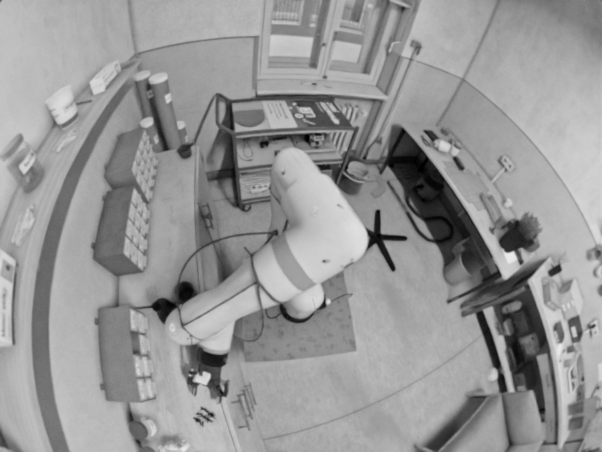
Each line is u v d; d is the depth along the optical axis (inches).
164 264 33.34
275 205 21.97
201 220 41.79
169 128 44.71
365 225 83.26
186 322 17.60
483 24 43.11
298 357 32.30
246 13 38.76
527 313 55.73
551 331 31.77
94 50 19.36
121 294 29.05
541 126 42.14
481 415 35.56
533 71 36.13
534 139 46.59
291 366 54.49
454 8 39.70
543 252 49.98
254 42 46.55
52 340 11.90
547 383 27.27
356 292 68.71
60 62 12.24
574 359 25.05
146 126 41.87
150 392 21.46
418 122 87.01
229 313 17.29
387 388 53.11
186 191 41.78
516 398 30.92
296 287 15.90
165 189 41.33
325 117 59.61
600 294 24.16
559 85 28.61
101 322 22.04
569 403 17.68
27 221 8.56
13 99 6.35
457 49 54.98
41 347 9.81
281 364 54.44
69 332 15.26
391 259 74.77
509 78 47.11
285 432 43.96
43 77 10.09
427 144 71.96
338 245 14.83
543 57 29.19
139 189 35.32
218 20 38.24
